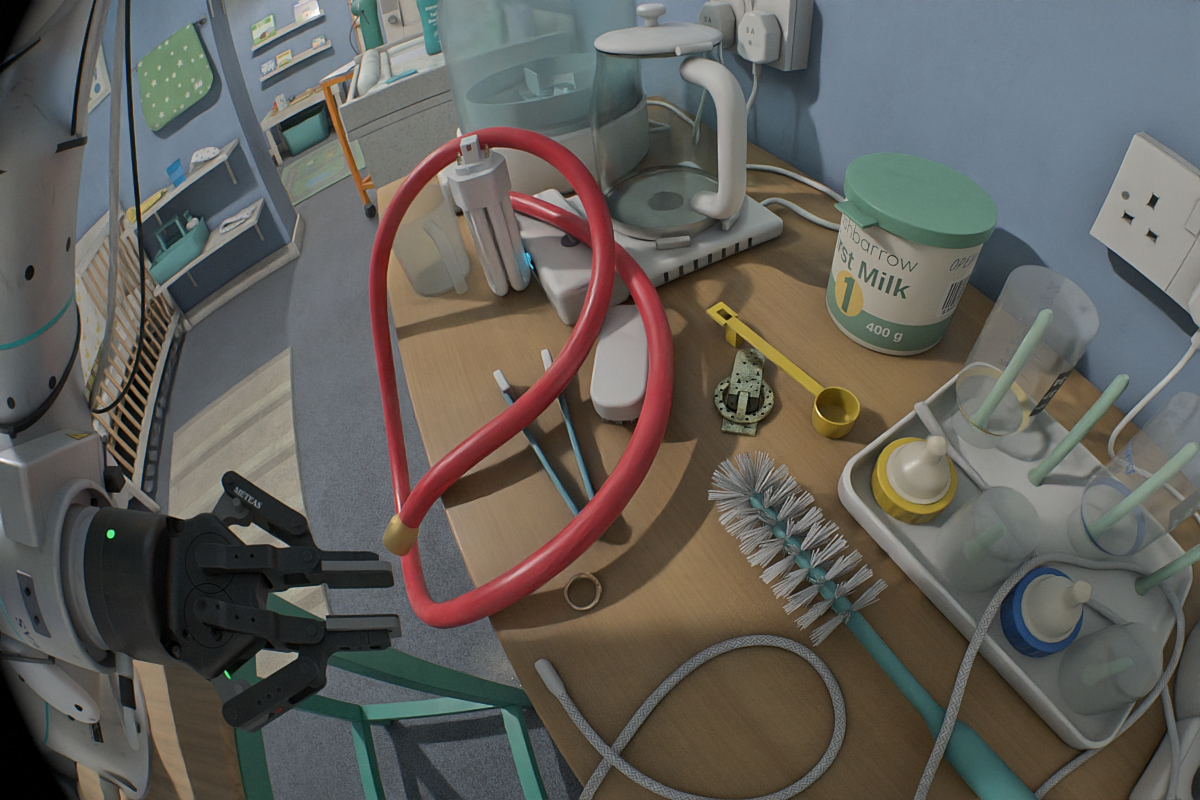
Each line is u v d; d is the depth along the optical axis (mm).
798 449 322
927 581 246
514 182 497
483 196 326
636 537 278
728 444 323
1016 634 222
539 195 450
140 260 101
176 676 139
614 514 256
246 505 153
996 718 205
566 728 202
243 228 1399
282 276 1768
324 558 170
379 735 717
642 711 208
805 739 206
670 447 320
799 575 244
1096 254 325
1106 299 333
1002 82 322
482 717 806
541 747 783
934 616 249
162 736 96
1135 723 185
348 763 644
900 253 309
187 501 960
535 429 323
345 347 1477
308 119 2776
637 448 275
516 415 295
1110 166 281
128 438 1042
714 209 377
